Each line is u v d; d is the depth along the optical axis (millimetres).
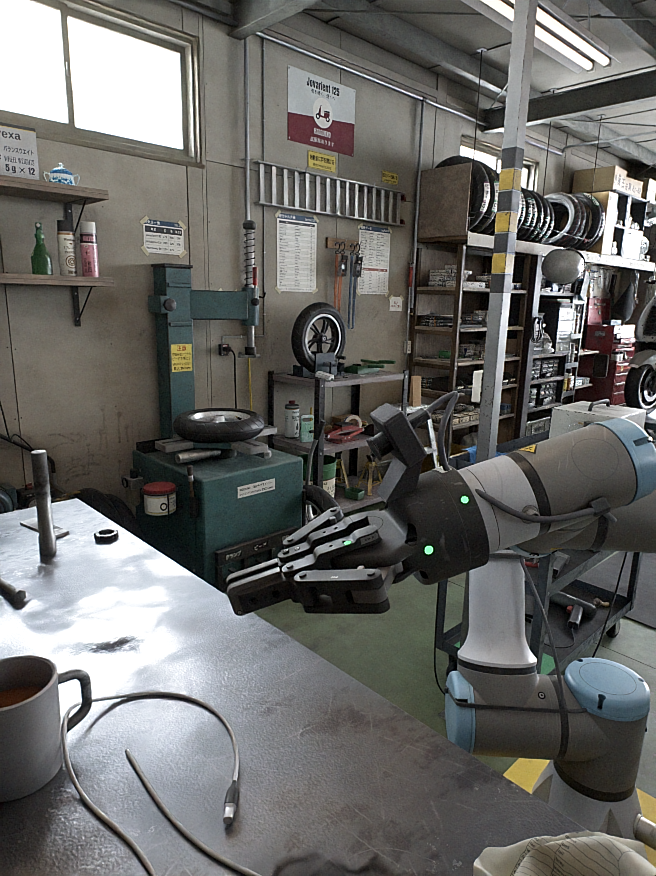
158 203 2775
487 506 392
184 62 2814
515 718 644
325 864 458
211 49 2813
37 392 2559
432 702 1928
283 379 3320
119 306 2738
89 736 583
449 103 4064
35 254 2452
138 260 2759
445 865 459
